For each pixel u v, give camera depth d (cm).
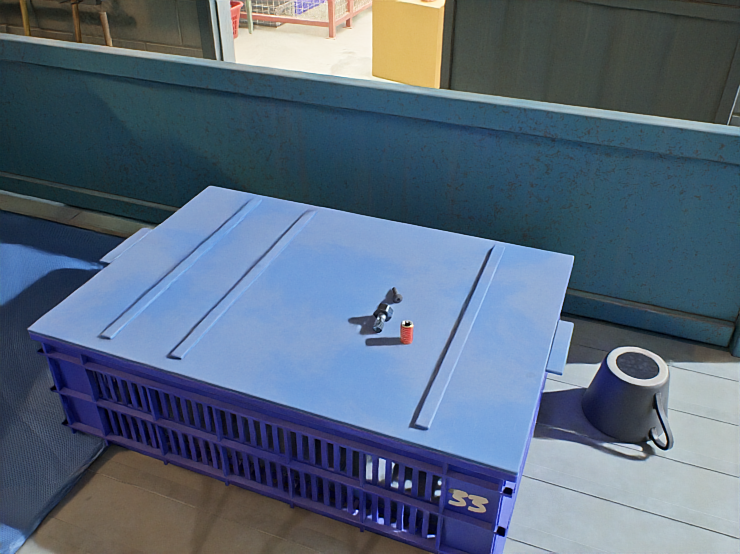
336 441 74.7
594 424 97.1
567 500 87.3
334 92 113.0
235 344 82.3
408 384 76.7
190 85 122.8
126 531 83.6
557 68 234.3
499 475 67.6
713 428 97.5
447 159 113.7
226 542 82.3
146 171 139.9
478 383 76.8
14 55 134.3
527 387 76.3
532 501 87.2
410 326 81.1
